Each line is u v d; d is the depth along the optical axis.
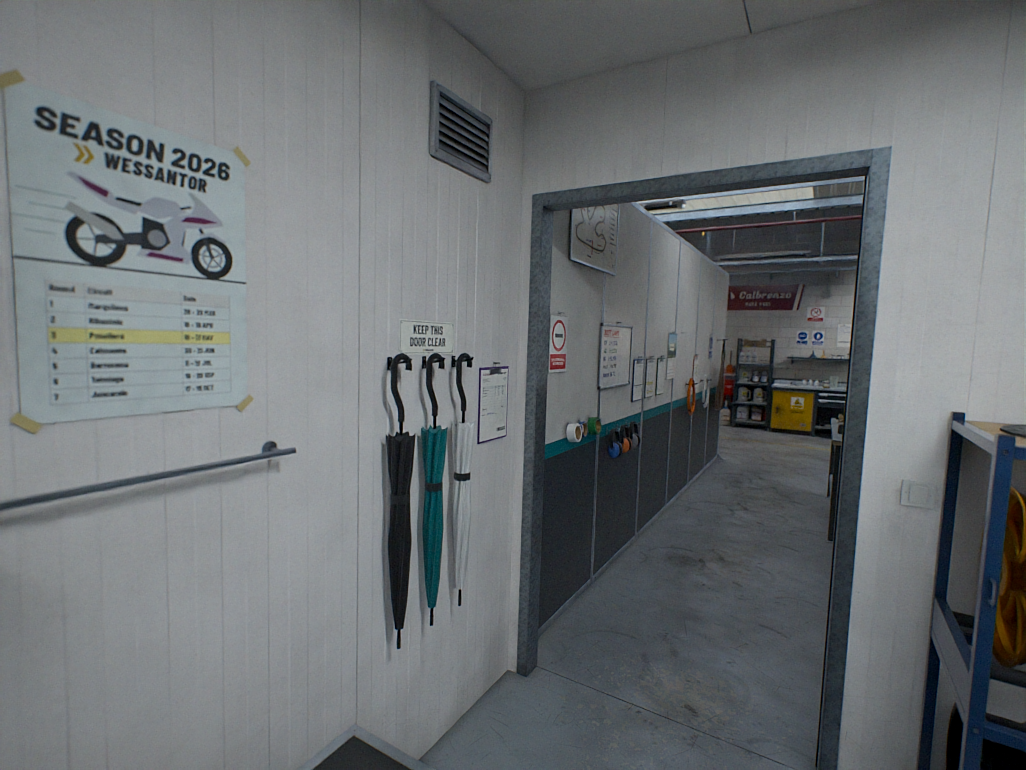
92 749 1.059
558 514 2.924
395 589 1.714
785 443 8.755
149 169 1.070
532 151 2.312
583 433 3.086
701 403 6.211
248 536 1.316
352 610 1.638
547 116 2.263
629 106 2.078
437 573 1.864
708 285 6.077
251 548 1.325
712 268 6.209
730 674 2.554
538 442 2.418
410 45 1.685
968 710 1.232
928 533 1.665
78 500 1.008
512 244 2.299
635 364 3.897
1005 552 1.375
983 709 1.216
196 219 1.154
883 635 1.742
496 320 2.231
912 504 1.674
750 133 1.861
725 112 1.899
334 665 1.589
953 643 1.397
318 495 1.494
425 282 1.823
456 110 1.879
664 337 4.583
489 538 2.306
